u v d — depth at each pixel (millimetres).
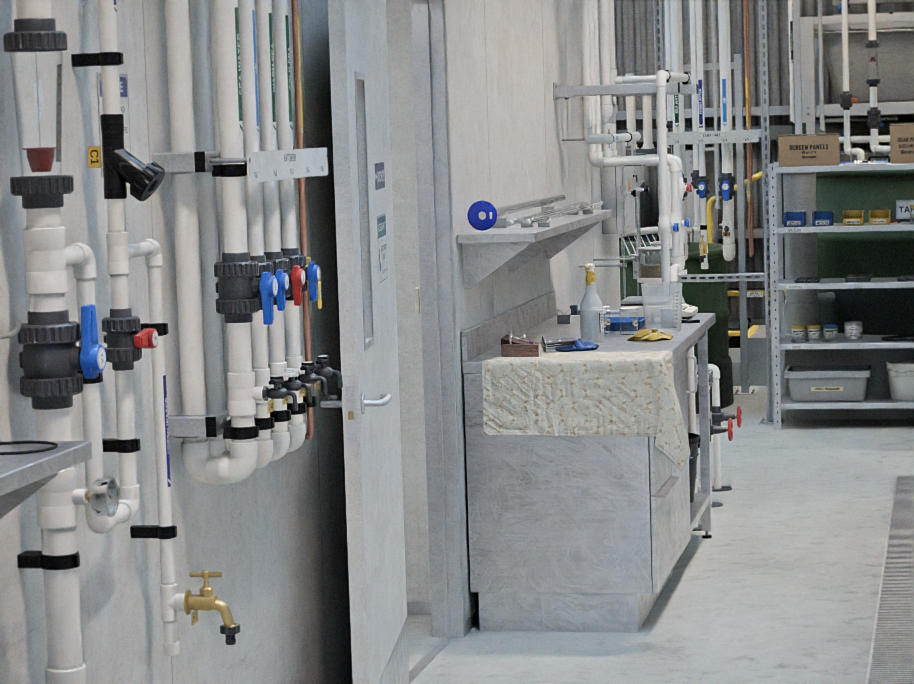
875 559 8863
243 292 4812
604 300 10996
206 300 4992
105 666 4490
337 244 5560
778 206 12866
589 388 7680
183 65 4805
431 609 7760
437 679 7171
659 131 9426
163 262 4853
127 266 4378
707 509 9406
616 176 10905
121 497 4410
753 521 9782
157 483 4616
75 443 3847
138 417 4692
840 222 13140
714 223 16825
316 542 5987
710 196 16812
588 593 7757
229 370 4853
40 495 4047
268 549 5568
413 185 7996
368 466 5765
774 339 12542
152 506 4766
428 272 7654
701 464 9394
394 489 6408
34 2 3965
